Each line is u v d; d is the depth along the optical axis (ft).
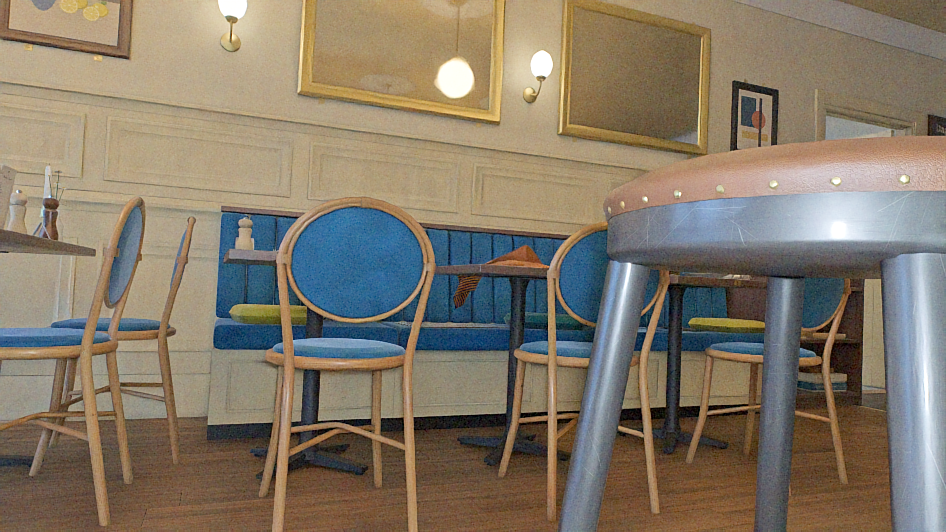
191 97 9.482
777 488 2.130
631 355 1.709
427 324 9.596
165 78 9.349
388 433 8.895
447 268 7.952
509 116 11.521
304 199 10.079
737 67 13.643
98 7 8.998
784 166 1.146
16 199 6.274
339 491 6.345
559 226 11.872
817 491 7.069
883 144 1.107
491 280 10.857
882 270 1.128
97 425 5.269
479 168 11.247
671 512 6.168
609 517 5.952
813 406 12.761
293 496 6.139
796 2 14.046
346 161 10.363
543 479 7.056
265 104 9.889
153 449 7.556
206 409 9.453
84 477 6.424
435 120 10.970
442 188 11.001
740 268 1.698
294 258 5.007
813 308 7.265
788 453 2.119
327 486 6.483
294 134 10.032
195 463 7.069
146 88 9.251
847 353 13.443
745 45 13.739
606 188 12.286
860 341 13.186
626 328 1.678
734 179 1.207
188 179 9.428
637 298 1.686
